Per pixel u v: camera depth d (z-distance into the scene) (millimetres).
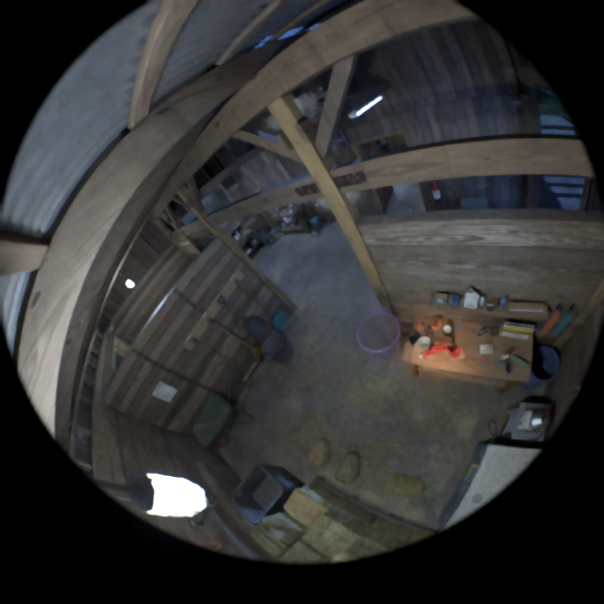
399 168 1052
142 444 1583
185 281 2841
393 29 449
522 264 935
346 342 3302
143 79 322
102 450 944
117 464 932
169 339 2625
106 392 1771
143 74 302
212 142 1561
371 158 1122
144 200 1456
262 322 3798
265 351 3656
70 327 963
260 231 7945
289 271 5642
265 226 8105
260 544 757
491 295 1306
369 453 1840
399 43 1856
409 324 2416
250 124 4689
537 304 956
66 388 812
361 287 3967
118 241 1315
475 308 1361
